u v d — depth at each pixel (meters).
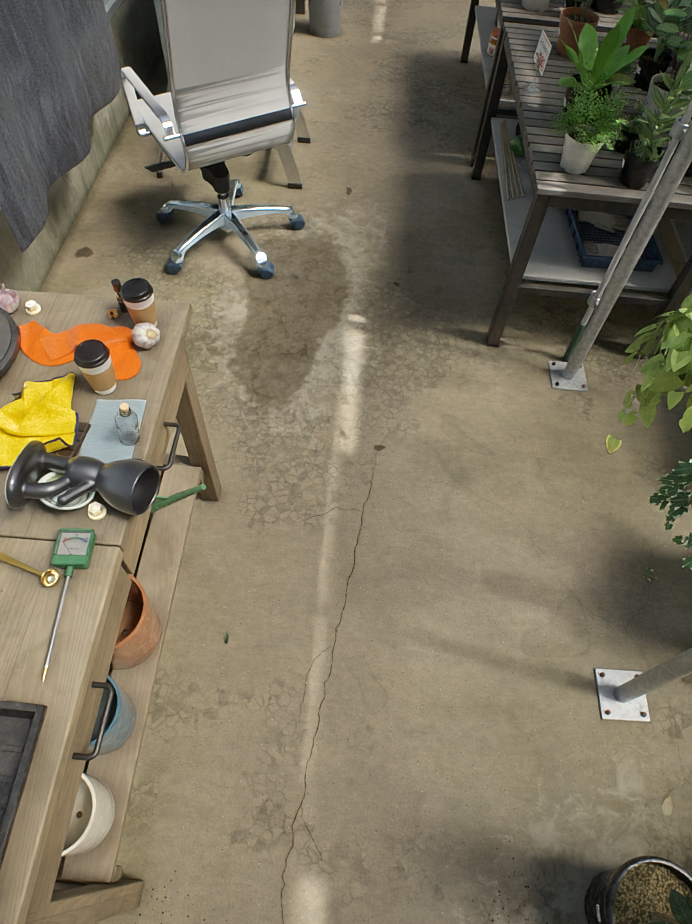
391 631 1.777
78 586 0.983
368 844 1.483
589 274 2.192
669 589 1.888
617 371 2.377
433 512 1.998
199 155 2.060
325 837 1.487
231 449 2.093
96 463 1.030
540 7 2.541
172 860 1.443
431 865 1.464
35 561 1.002
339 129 3.237
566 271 2.194
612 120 1.731
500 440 2.168
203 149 2.049
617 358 2.415
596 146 1.742
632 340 2.475
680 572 1.921
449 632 1.783
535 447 2.159
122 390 1.204
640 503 2.054
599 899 1.332
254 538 1.917
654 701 1.700
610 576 1.903
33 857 0.780
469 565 1.902
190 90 1.903
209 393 2.221
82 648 0.930
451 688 1.697
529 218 1.924
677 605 1.860
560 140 1.981
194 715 1.626
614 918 1.261
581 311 2.553
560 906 1.427
